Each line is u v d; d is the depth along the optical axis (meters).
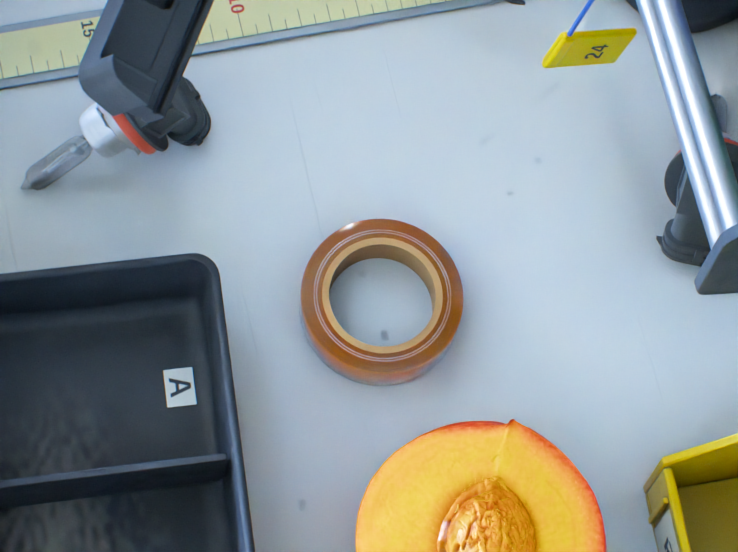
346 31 0.726
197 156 0.704
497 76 0.727
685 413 0.692
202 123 0.696
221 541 0.657
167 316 0.681
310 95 0.717
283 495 0.668
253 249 0.695
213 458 0.644
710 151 0.606
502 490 0.635
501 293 0.700
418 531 0.639
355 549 0.664
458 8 0.733
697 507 0.678
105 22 0.407
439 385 0.686
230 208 0.699
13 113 0.702
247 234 0.697
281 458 0.672
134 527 0.656
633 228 0.713
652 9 0.637
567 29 0.736
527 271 0.703
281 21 0.723
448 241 0.704
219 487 0.662
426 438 0.644
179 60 0.410
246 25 0.721
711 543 0.674
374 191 0.707
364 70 0.722
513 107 0.724
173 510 0.659
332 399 0.681
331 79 0.720
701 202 0.619
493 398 0.687
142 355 0.675
